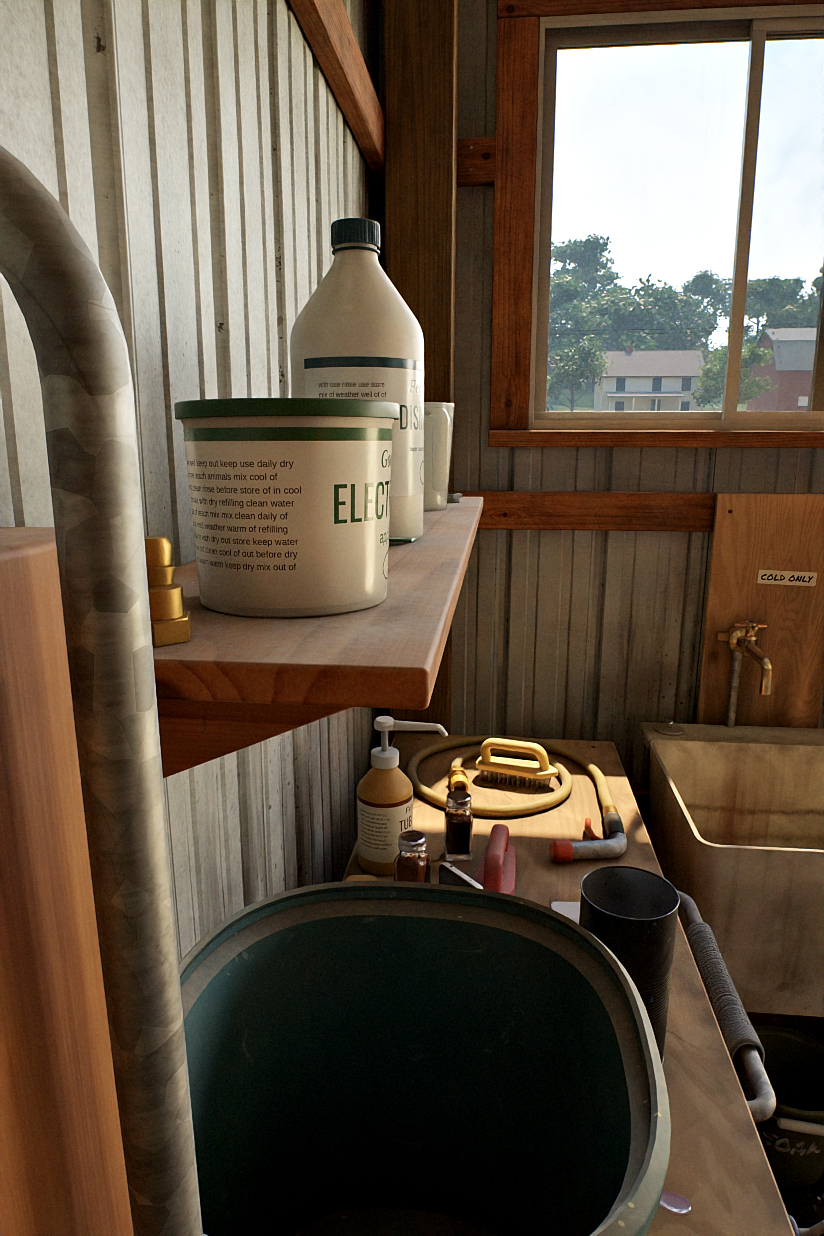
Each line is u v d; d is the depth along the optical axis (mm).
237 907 891
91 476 153
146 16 603
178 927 718
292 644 364
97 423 152
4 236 144
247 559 410
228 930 536
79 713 166
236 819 878
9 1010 172
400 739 1756
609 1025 471
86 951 206
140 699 168
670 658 1887
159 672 339
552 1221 546
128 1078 185
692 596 1865
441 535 788
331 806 1421
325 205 1223
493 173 1657
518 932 554
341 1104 598
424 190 1553
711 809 1763
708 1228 651
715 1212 665
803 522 1722
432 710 1798
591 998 500
